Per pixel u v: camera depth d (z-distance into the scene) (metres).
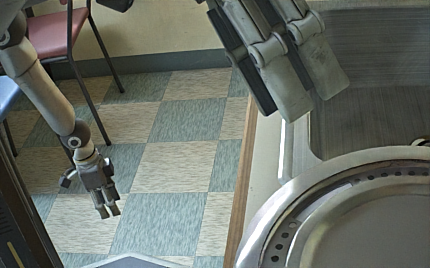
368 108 1.093
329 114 1.097
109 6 0.385
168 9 2.634
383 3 1.066
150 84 2.761
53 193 2.216
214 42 2.710
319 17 0.361
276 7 0.366
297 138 0.773
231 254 0.631
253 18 0.358
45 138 2.536
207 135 2.364
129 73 2.874
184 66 2.811
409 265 0.440
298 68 0.432
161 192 2.127
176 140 2.369
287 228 0.498
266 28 0.362
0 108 1.862
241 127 2.372
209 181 2.136
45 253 1.084
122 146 2.395
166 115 2.527
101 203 1.396
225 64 2.773
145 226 1.996
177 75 2.789
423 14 1.049
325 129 1.062
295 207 0.517
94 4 2.663
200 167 2.208
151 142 2.385
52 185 2.257
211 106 2.528
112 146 2.406
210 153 2.267
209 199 2.058
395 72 1.128
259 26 0.358
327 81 0.376
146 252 1.896
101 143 2.436
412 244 0.457
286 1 0.361
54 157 2.408
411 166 0.534
